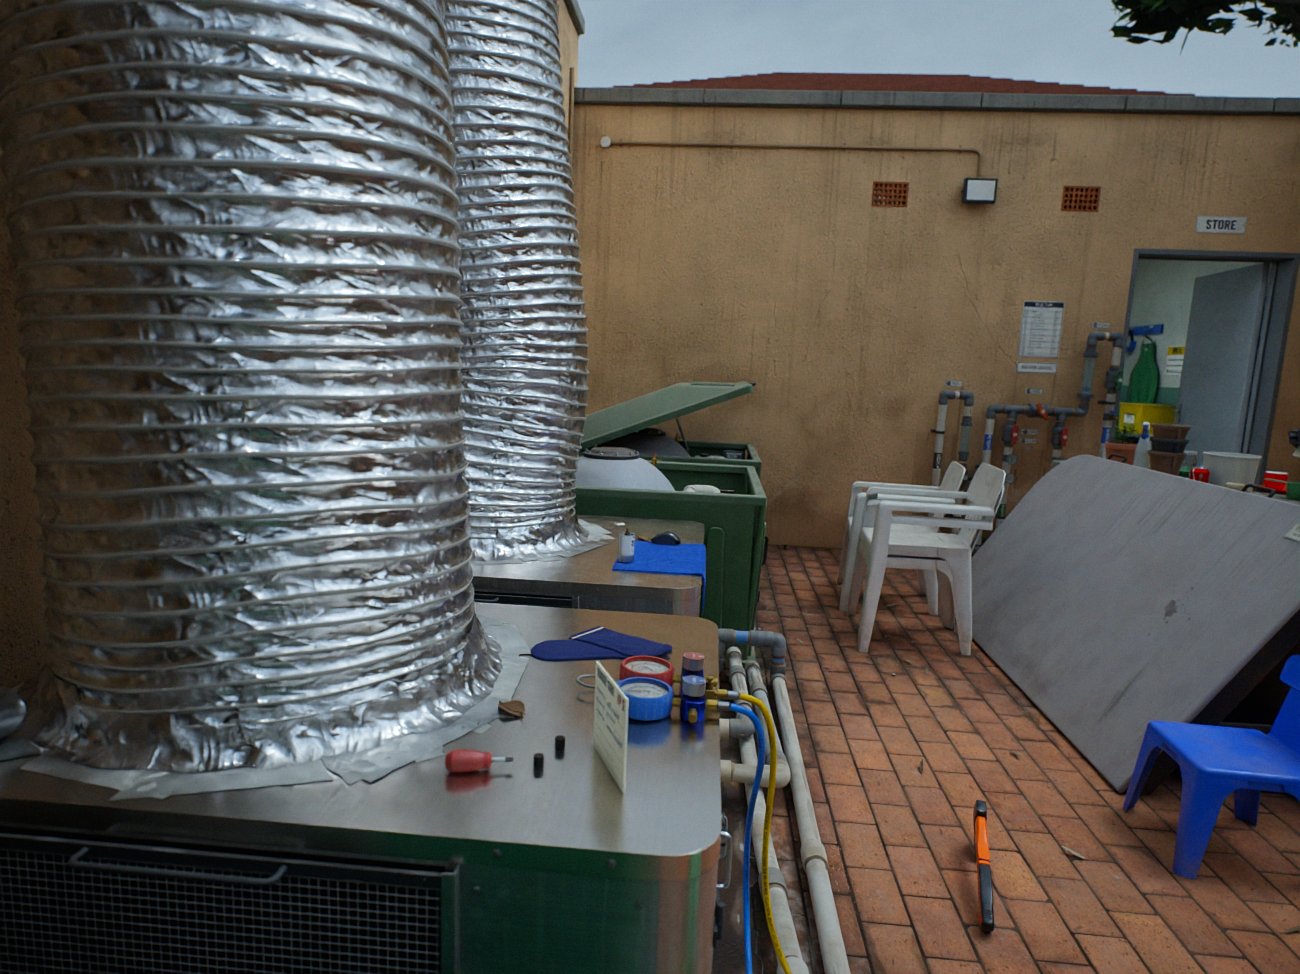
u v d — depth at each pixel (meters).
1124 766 2.516
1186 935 1.859
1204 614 2.640
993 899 1.960
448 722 1.307
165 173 1.078
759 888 1.903
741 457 5.456
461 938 1.024
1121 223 5.272
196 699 1.153
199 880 0.989
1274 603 2.419
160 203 1.080
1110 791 2.503
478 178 2.283
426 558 1.330
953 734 2.852
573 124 5.465
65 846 1.038
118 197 1.076
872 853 2.128
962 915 1.898
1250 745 2.205
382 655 1.259
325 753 1.188
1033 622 3.491
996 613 3.817
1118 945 1.818
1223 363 5.862
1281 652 2.374
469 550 1.521
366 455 1.221
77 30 1.060
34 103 1.096
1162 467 3.656
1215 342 5.992
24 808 1.047
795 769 2.432
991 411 5.403
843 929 1.835
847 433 5.626
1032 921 1.886
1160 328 7.172
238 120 1.090
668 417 4.474
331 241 1.163
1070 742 2.827
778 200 5.429
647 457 4.530
